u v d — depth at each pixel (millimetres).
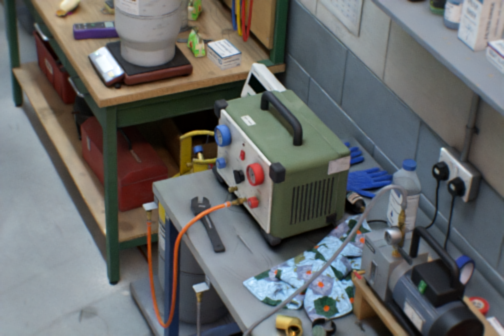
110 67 3883
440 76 3163
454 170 3114
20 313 4172
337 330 2939
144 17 3753
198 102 4072
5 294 4252
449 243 3263
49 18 4244
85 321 4156
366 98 3584
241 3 4026
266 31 3999
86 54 4038
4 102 5344
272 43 4009
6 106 5317
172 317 3459
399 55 3344
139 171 4281
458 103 3108
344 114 3746
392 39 3362
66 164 4590
